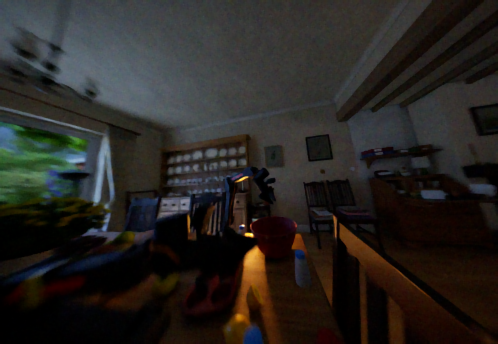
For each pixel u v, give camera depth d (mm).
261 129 2762
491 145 1580
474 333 118
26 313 196
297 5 1096
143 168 2787
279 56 1534
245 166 2500
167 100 2143
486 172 1427
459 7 817
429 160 1955
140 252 213
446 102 1748
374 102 2137
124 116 2487
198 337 287
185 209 2367
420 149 1856
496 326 750
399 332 758
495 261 1248
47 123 1717
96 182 2117
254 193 2590
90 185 2096
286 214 2393
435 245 1582
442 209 1521
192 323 317
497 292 947
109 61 1437
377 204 2019
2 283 185
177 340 284
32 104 1568
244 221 2085
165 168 3080
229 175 2731
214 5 1056
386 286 221
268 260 545
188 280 465
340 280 412
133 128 2669
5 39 1170
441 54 1321
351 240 345
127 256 199
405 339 188
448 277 1109
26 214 500
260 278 447
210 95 2105
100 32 1174
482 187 1306
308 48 1467
